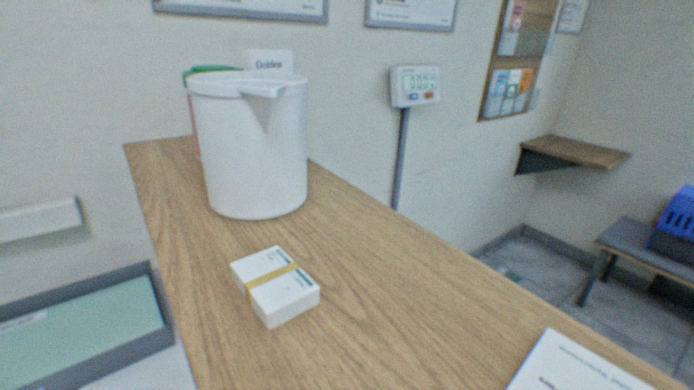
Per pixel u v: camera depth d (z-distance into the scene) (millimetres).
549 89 1924
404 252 401
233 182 427
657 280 1923
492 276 368
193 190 529
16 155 647
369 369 259
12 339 646
